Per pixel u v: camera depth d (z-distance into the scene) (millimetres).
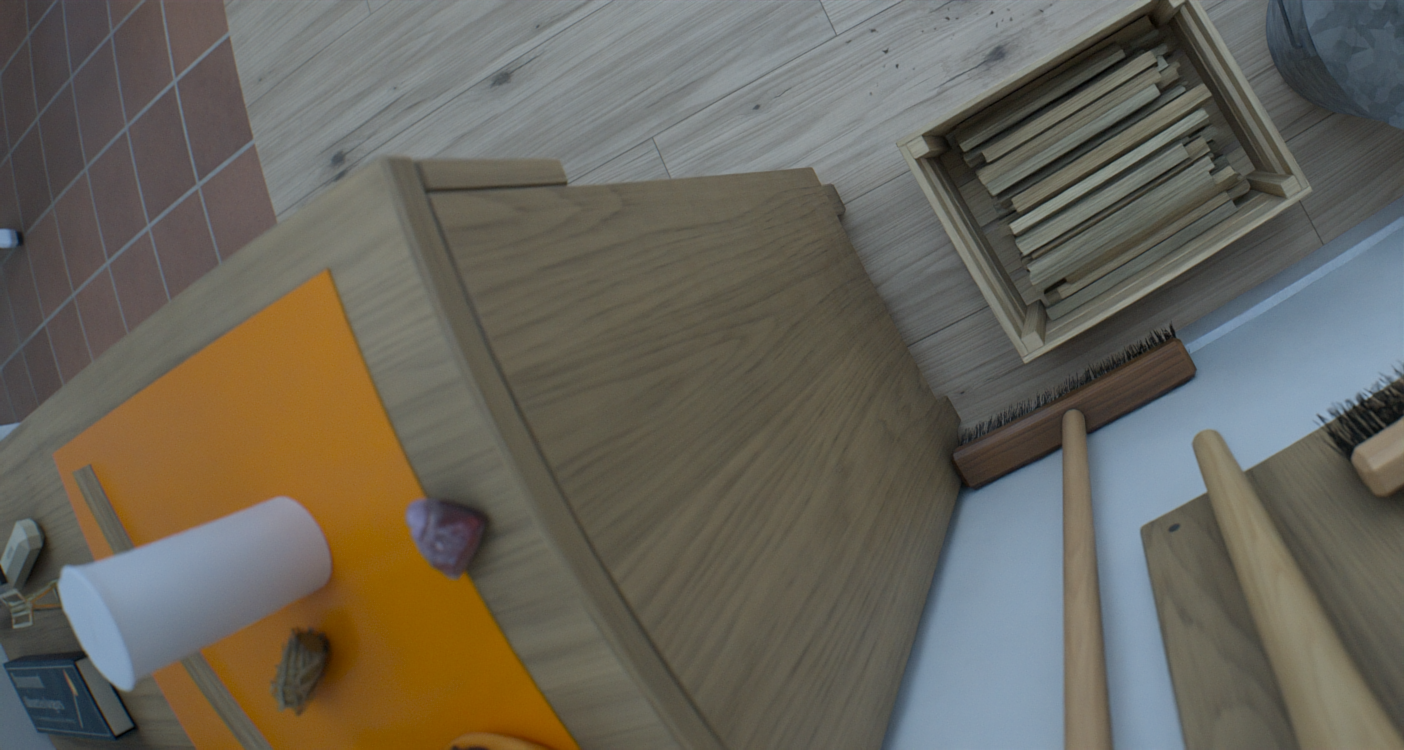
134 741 226
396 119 1044
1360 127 1046
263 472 274
